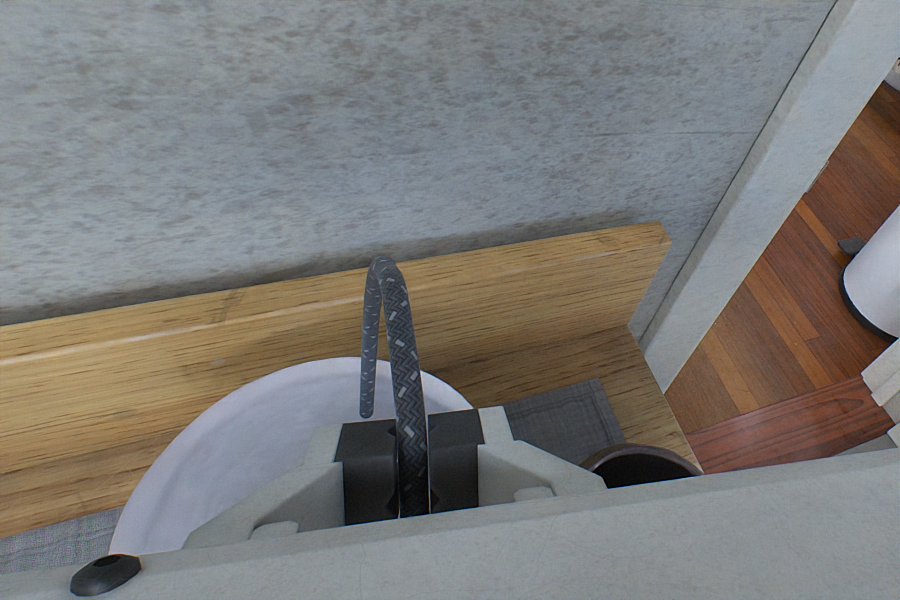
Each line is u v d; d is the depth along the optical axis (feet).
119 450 1.048
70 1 0.655
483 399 1.260
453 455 0.359
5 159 0.748
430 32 0.843
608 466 1.023
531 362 1.342
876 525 0.241
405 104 0.912
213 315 0.935
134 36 0.704
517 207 1.182
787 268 5.860
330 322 1.027
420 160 1.002
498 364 1.321
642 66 1.041
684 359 1.969
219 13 0.721
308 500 0.318
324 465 0.340
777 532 0.237
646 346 1.807
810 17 1.113
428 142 0.981
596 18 0.933
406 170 1.006
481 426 0.386
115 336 0.880
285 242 1.018
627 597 0.206
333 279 1.025
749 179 1.349
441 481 0.360
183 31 0.720
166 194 0.867
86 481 1.007
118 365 0.909
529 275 1.154
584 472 0.325
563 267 1.179
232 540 0.272
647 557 0.224
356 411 0.865
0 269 0.853
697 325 1.809
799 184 1.438
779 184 1.403
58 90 0.714
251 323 0.954
